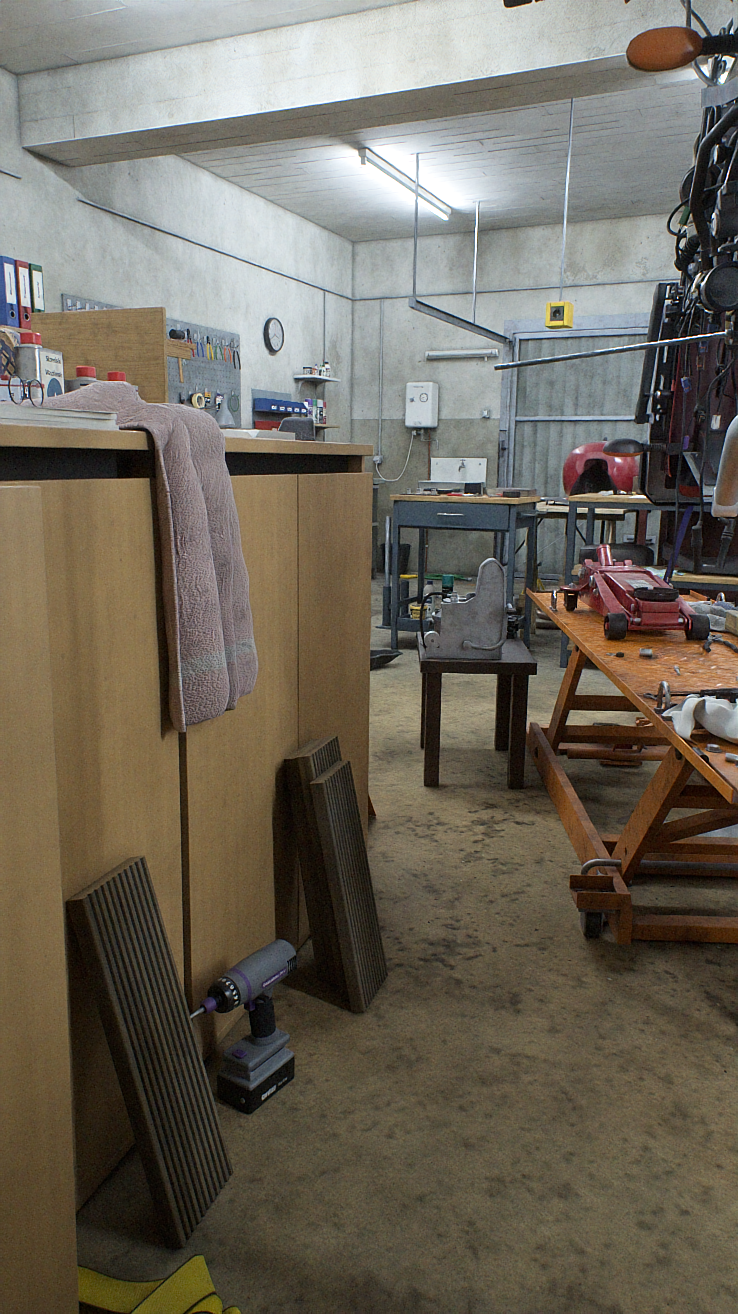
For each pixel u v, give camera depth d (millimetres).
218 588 1436
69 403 1388
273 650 1767
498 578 2922
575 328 7861
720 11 3626
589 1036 1749
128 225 5822
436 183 6688
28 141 5003
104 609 1256
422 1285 1227
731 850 2394
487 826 2730
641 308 7630
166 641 1409
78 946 1265
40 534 929
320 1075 1627
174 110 4626
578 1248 1288
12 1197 1011
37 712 953
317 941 1901
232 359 6941
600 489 6421
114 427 1299
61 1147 1054
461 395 8357
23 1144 1013
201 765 1541
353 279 8584
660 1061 1682
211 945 1627
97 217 5575
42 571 936
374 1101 1565
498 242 8001
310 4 4116
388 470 8766
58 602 1166
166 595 1375
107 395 1370
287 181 6697
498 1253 1277
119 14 4248
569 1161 1442
